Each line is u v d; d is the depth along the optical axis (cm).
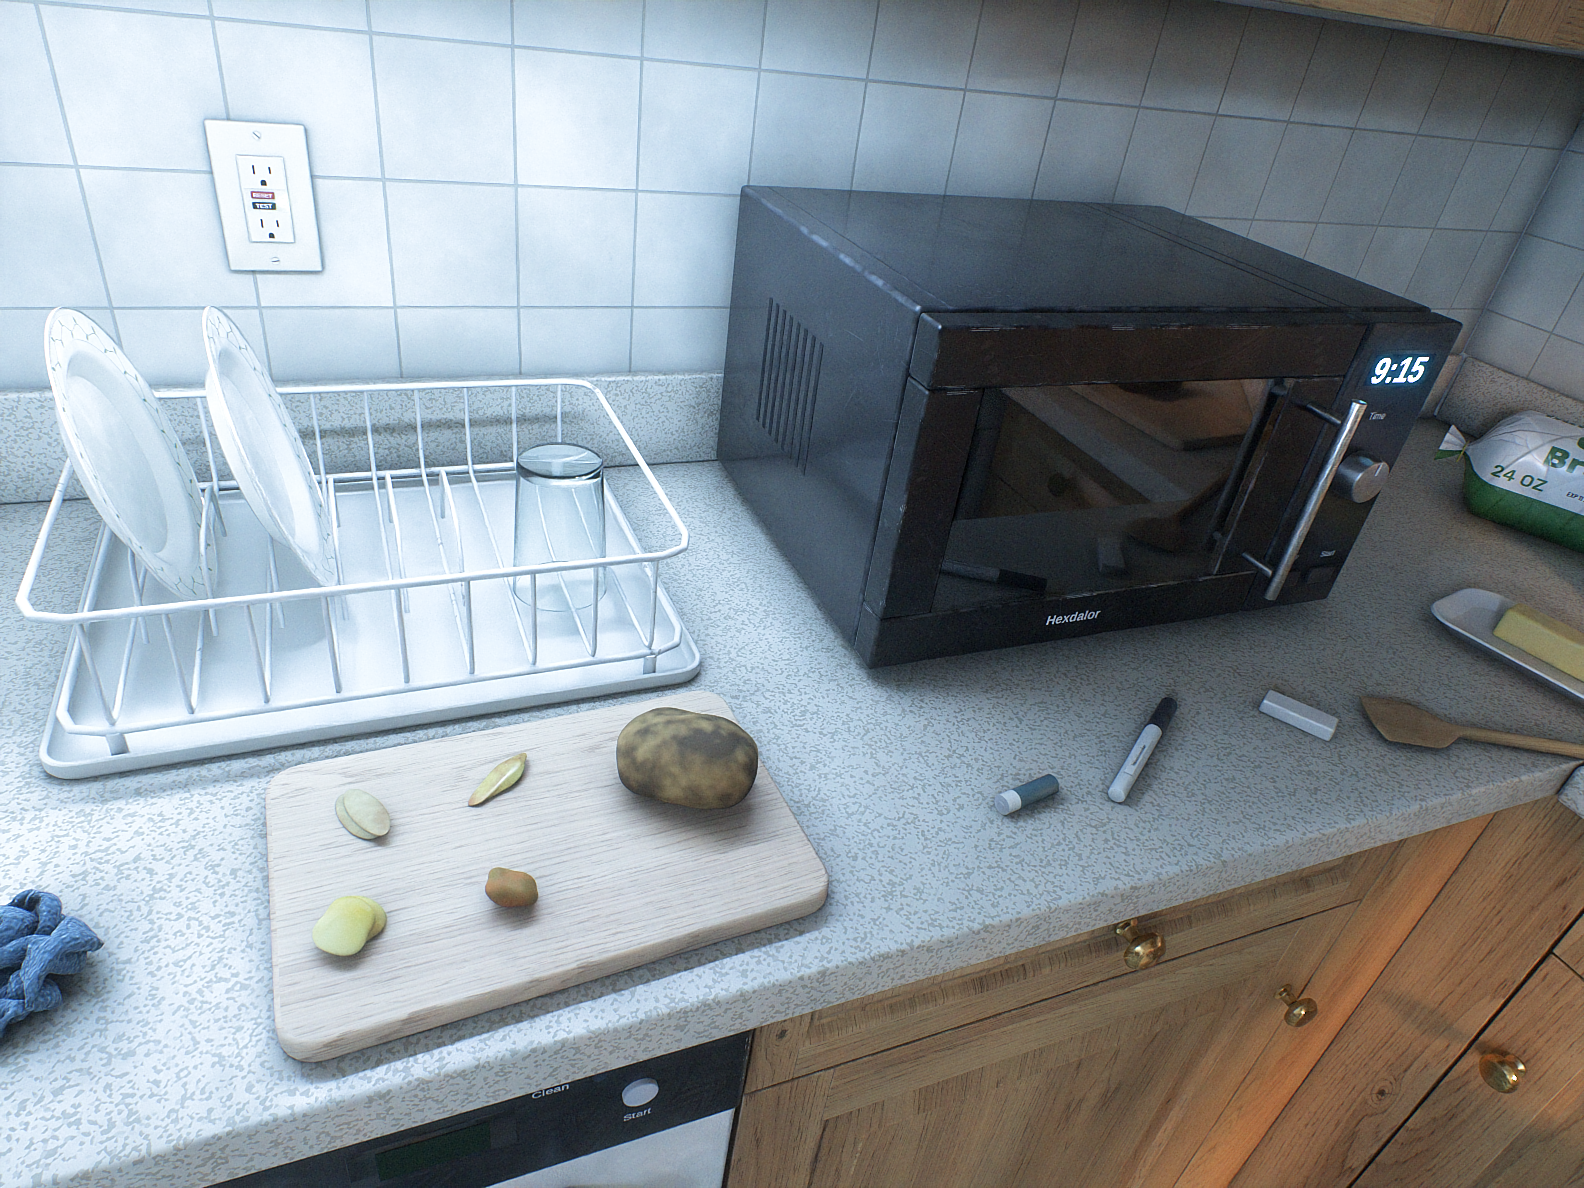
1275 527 86.0
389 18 76.3
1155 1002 85.4
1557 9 77.9
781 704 74.4
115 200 76.1
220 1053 47.2
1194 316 71.6
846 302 73.5
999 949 61.3
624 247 92.6
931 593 74.7
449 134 82.1
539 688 71.7
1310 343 75.1
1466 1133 96.5
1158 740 75.0
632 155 88.4
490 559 85.1
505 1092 50.3
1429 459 135.6
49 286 77.6
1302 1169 115.7
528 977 50.9
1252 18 103.7
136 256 78.6
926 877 61.9
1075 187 106.9
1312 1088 113.1
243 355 72.7
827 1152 79.0
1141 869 64.7
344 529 86.3
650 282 95.3
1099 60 99.9
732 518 97.5
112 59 71.5
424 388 88.1
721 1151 69.3
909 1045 72.7
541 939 52.9
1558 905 86.4
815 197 89.5
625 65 84.2
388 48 77.3
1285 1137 117.6
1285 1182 118.3
